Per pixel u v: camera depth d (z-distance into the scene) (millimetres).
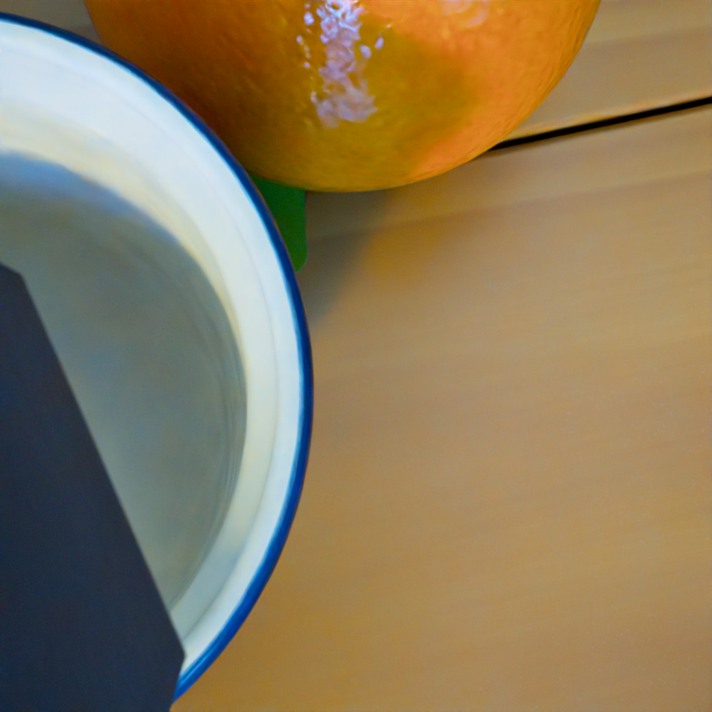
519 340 307
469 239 309
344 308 307
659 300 309
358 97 243
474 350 306
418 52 240
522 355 306
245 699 297
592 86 314
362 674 298
